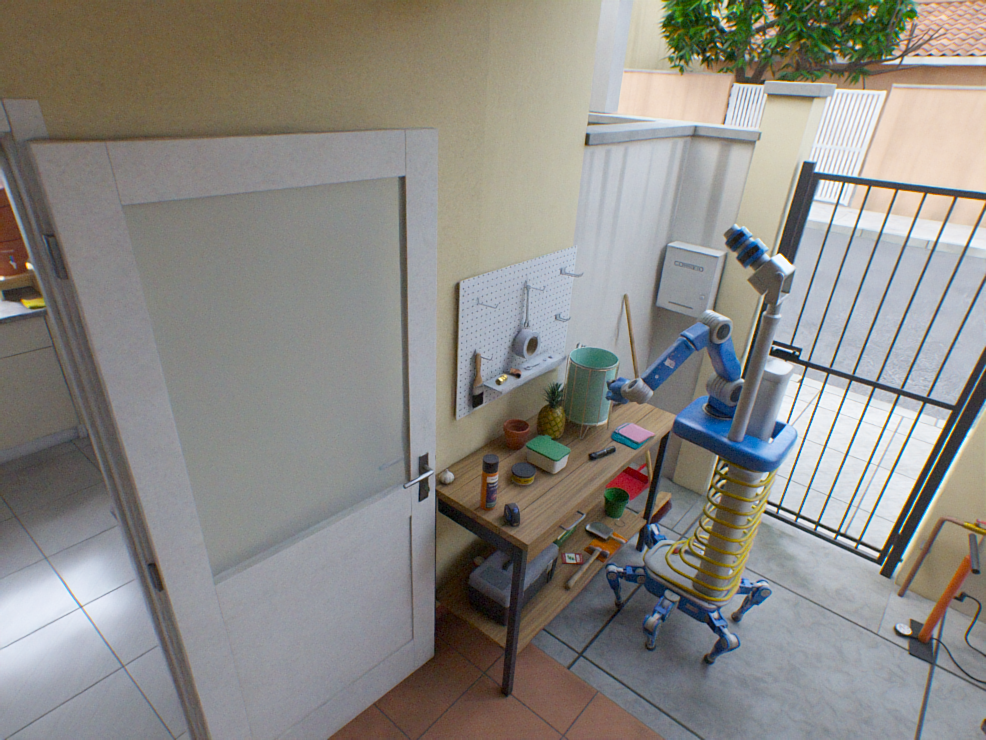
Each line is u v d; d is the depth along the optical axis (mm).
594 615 2835
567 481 2336
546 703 2429
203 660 1674
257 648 1821
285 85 1354
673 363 2061
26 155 1045
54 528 3167
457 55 1698
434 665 2558
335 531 1859
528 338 2368
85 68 1074
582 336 2877
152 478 1364
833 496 3756
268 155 1276
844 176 2653
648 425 2733
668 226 3182
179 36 1165
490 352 2302
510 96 1921
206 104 1243
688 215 3160
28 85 1025
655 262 3217
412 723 2329
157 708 2336
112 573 2916
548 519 2136
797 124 2682
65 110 1073
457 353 2156
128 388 1251
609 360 2600
